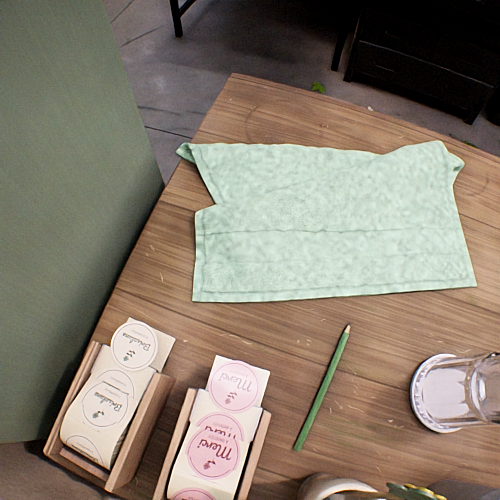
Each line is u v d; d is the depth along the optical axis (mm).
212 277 416
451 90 1570
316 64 1863
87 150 330
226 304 410
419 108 1752
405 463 340
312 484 291
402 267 421
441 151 467
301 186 438
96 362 322
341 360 386
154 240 440
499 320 402
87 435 280
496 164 500
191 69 1834
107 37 291
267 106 530
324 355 388
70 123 291
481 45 1319
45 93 248
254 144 484
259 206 428
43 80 240
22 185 259
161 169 1565
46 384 369
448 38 1343
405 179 450
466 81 1489
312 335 397
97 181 365
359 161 475
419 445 347
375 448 347
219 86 1777
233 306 409
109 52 303
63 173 306
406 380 376
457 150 507
